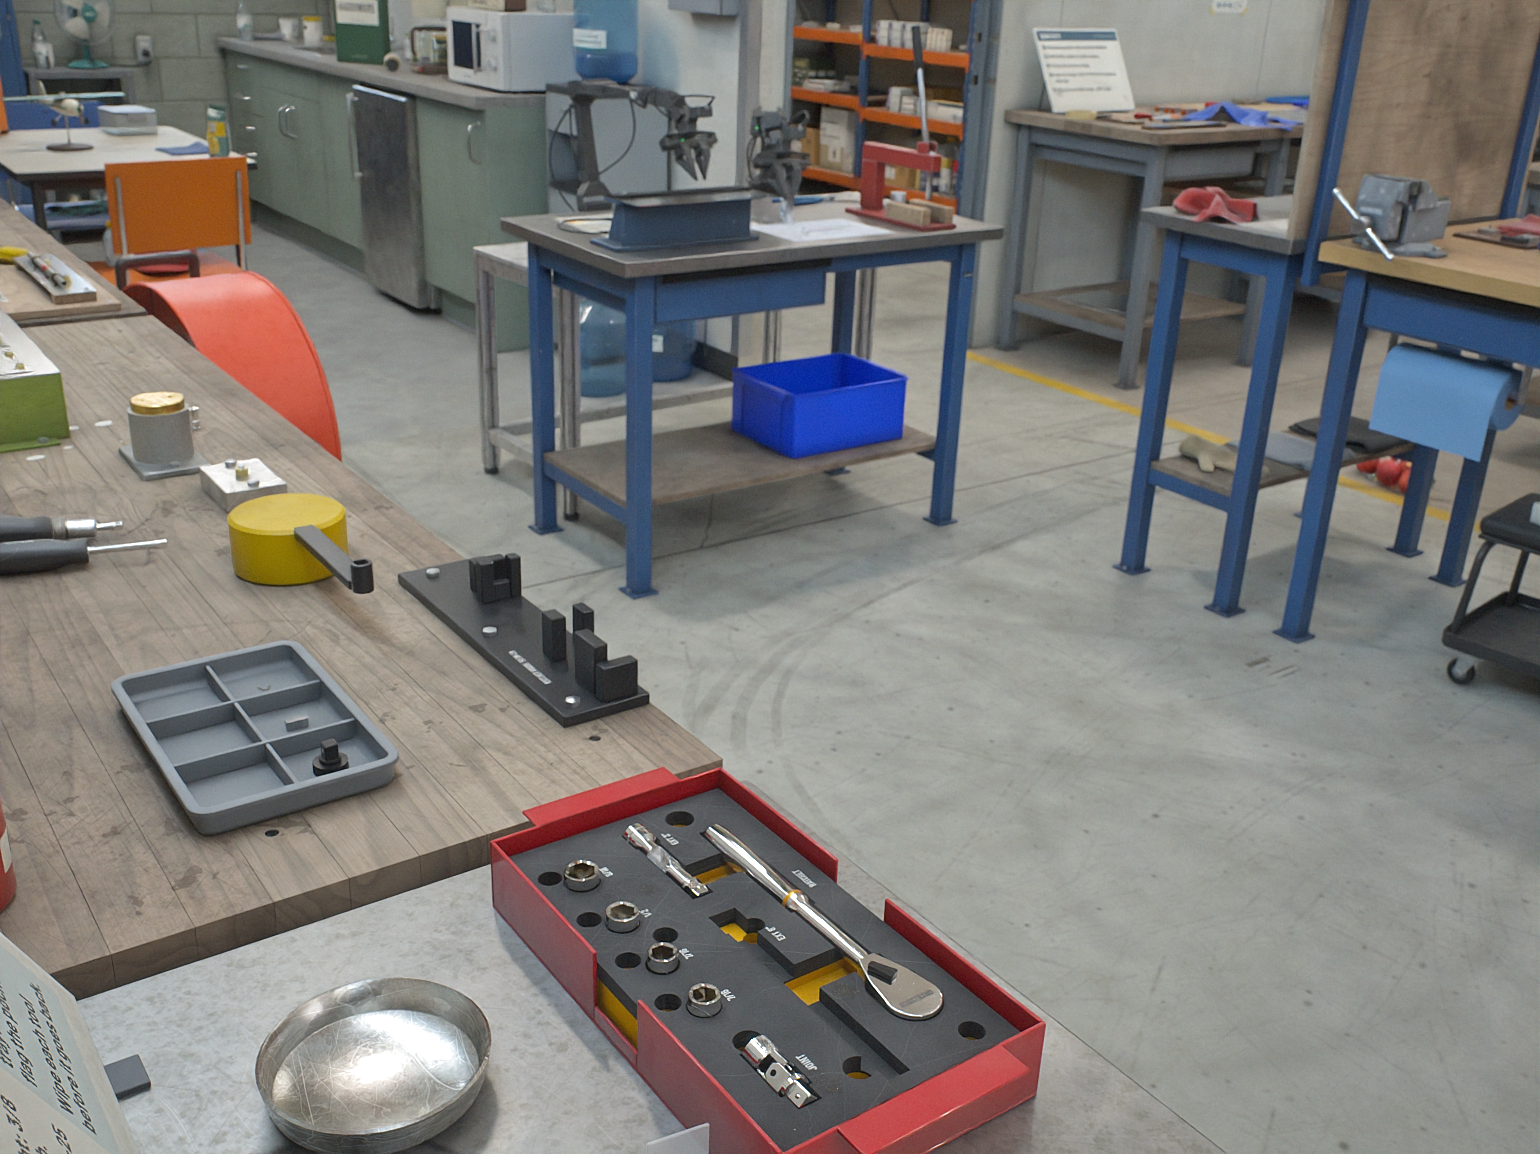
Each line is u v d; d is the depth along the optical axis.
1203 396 5.323
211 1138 0.701
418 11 5.785
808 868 0.865
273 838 0.933
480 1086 0.724
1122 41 5.753
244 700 1.061
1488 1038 2.166
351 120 6.120
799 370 4.081
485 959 0.831
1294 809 2.735
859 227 3.647
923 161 3.632
